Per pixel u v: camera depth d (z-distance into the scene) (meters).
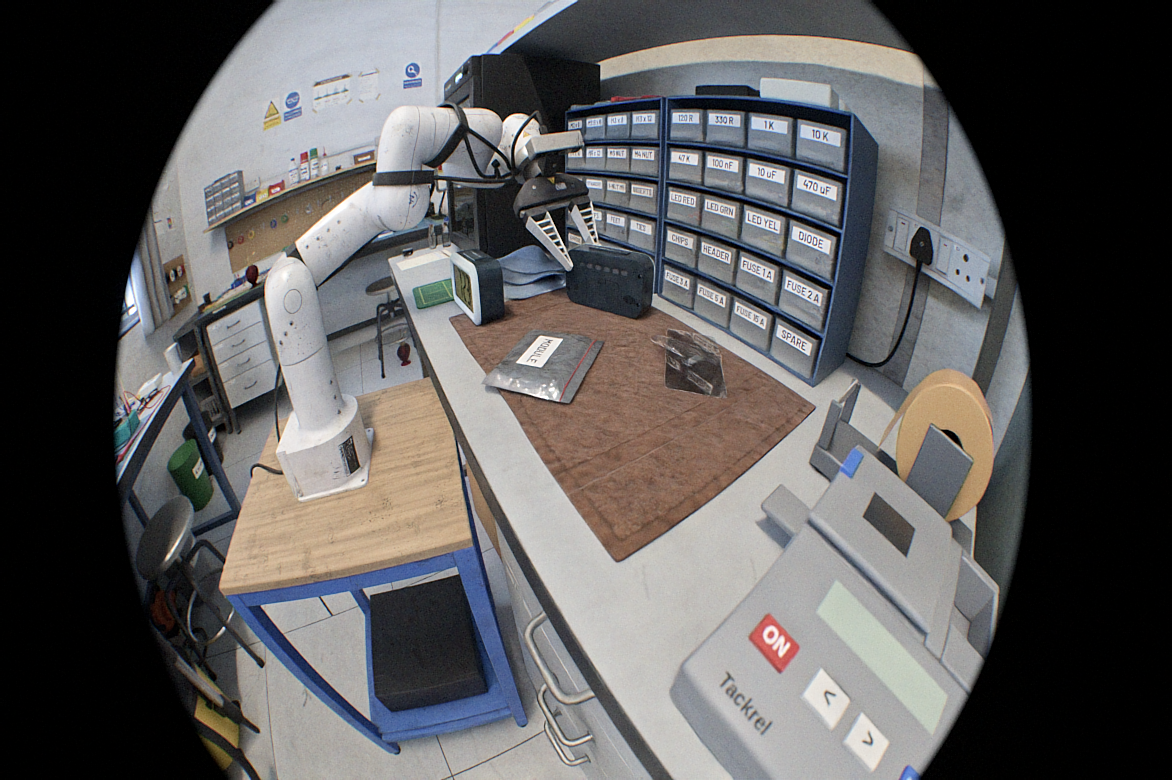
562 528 0.253
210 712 0.439
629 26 0.473
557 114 0.685
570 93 0.673
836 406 0.255
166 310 1.039
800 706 0.111
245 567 0.334
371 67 1.730
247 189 1.555
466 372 0.416
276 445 0.533
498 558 1.248
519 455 0.310
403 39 1.741
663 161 0.514
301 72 1.423
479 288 0.471
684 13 0.380
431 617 0.800
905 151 0.292
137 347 0.836
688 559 0.231
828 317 0.353
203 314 1.324
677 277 0.561
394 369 2.288
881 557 0.141
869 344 0.463
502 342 0.465
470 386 0.393
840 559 0.155
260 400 2.041
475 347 0.456
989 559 0.173
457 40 1.961
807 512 0.222
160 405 0.559
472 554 0.435
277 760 0.553
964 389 0.149
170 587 0.535
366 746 0.692
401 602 0.821
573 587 0.218
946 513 0.166
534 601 0.431
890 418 0.350
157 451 0.979
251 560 0.345
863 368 0.452
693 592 0.211
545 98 0.653
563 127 0.707
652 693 0.165
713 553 0.233
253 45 1.046
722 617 0.196
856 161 0.266
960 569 0.130
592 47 0.611
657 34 0.495
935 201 0.276
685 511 0.257
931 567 0.126
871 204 0.331
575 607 0.207
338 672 0.845
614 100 0.554
